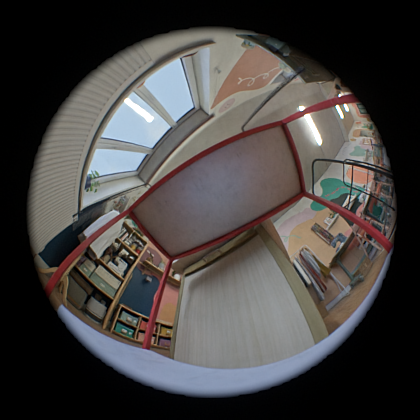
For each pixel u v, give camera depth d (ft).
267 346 0.328
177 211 1.715
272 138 1.226
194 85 2.071
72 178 0.742
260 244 1.564
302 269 3.908
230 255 1.890
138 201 1.532
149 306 3.618
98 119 0.548
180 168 1.359
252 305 0.885
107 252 3.202
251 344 0.439
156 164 5.513
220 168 1.450
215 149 1.265
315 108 0.352
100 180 2.623
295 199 1.577
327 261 3.493
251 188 1.579
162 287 1.439
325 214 5.565
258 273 1.204
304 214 7.624
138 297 3.561
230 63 0.891
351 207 3.240
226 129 6.288
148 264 5.227
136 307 3.007
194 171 1.459
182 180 1.508
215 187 1.567
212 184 1.547
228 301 1.141
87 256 2.438
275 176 1.491
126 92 0.595
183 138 4.937
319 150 6.482
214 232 1.903
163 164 6.246
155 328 2.278
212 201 1.659
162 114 2.850
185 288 1.961
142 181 5.770
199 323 1.030
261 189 1.586
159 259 6.778
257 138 1.246
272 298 0.796
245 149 1.328
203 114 4.359
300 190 1.582
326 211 5.587
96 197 2.381
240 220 1.813
